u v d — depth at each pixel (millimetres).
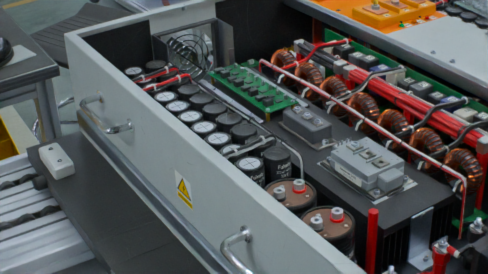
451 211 873
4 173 1164
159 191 946
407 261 855
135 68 1142
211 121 1003
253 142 905
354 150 903
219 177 763
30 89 1484
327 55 1141
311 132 959
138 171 987
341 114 1082
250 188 721
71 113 2889
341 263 613
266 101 1035
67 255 1014
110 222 978
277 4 1334
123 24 1176
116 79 962
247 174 867
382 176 860
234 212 757
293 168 941
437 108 958
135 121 943
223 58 1287
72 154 1143
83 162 1120
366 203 851
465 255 832
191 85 1078
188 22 1244
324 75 1356
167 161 884
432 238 874
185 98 1057
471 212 907
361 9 1174
